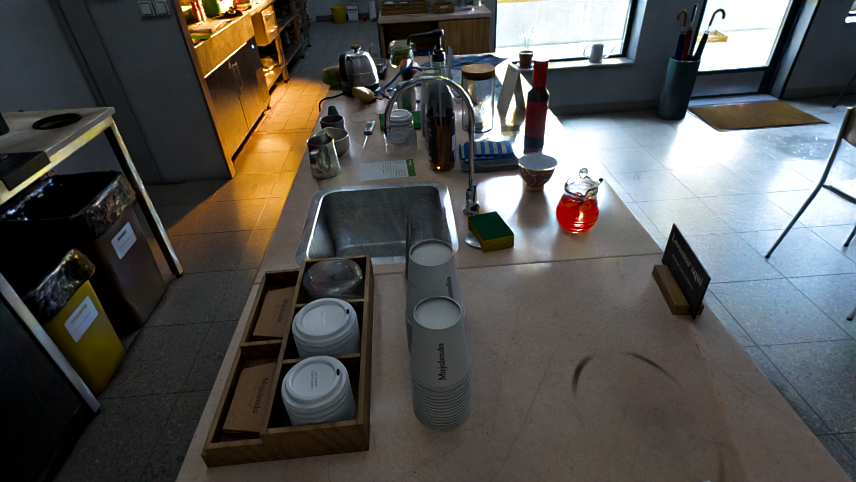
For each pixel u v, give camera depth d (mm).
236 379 671
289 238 995
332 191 1157
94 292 1884
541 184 1089
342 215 1193
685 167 3270
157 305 2326
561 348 711
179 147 3309
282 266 914
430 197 1175
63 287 1692
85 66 2966
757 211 2770
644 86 4115
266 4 4724
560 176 1168
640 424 602
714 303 2157
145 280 2237
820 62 4095
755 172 3162
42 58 2671
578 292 813
